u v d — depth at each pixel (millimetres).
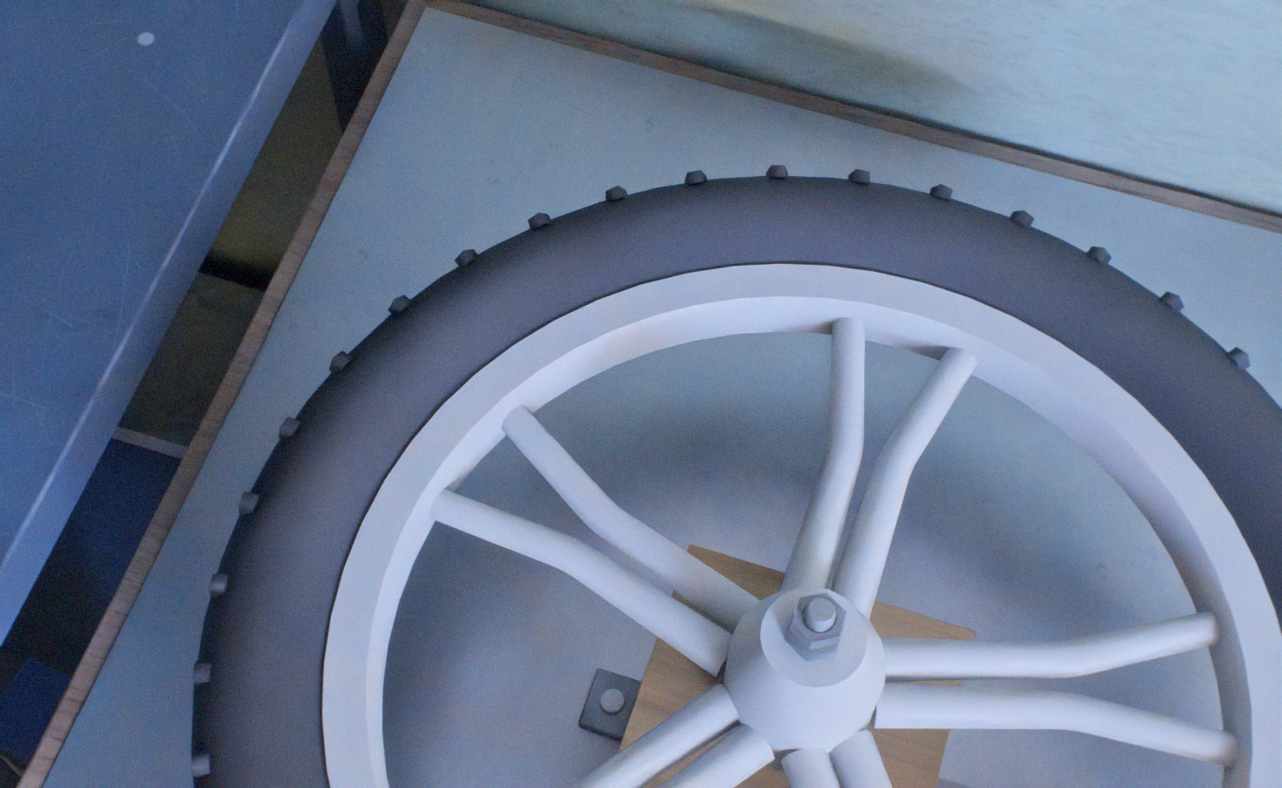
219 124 792
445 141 850
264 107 813
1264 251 824
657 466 775
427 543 758
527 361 676
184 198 775
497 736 721
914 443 670
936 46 816
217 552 756
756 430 782
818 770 612
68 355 741
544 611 745
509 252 689
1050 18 779
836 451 668
